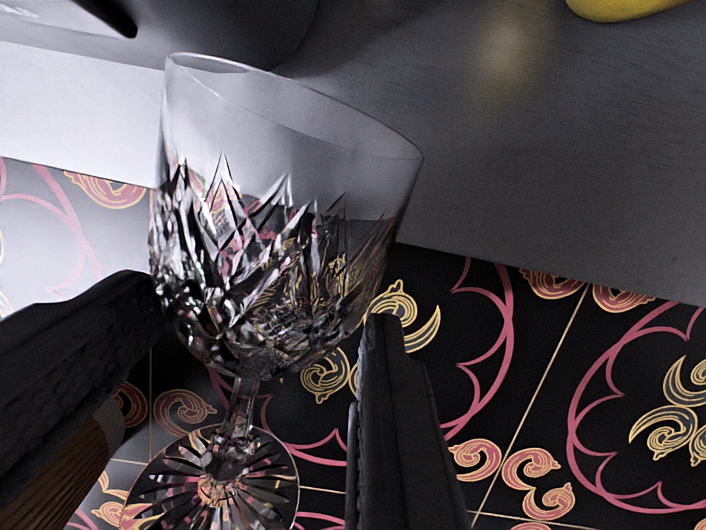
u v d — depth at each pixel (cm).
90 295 7.6
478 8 11.4
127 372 8.4
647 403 17.2
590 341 15.9
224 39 7.9
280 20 8.2
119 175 13.2
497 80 12.2
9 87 12.1
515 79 12.2
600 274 14.9
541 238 14.3
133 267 14.3
